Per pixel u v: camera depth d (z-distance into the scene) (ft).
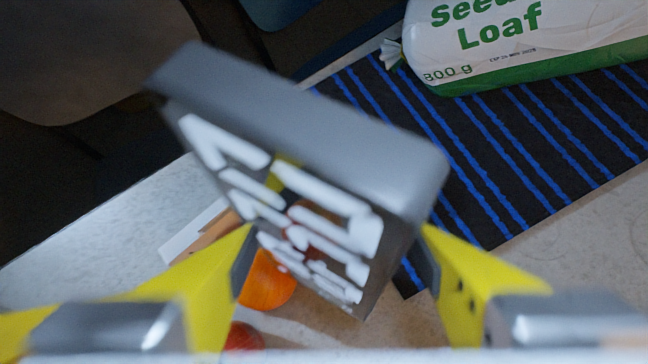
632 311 0.187
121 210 1.622
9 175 4.974
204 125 0.235
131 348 0.183
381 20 2.925
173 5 2.131
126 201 1.634
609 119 1.368
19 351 0.363
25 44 2.080
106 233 1.594
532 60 1.148
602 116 1.377
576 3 0.955
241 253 0.345
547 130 1.395
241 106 0.211
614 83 1.414
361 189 0.182
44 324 0.191
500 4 1.061
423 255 0.345
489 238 1.294
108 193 2.802
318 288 0.597
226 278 0.310
